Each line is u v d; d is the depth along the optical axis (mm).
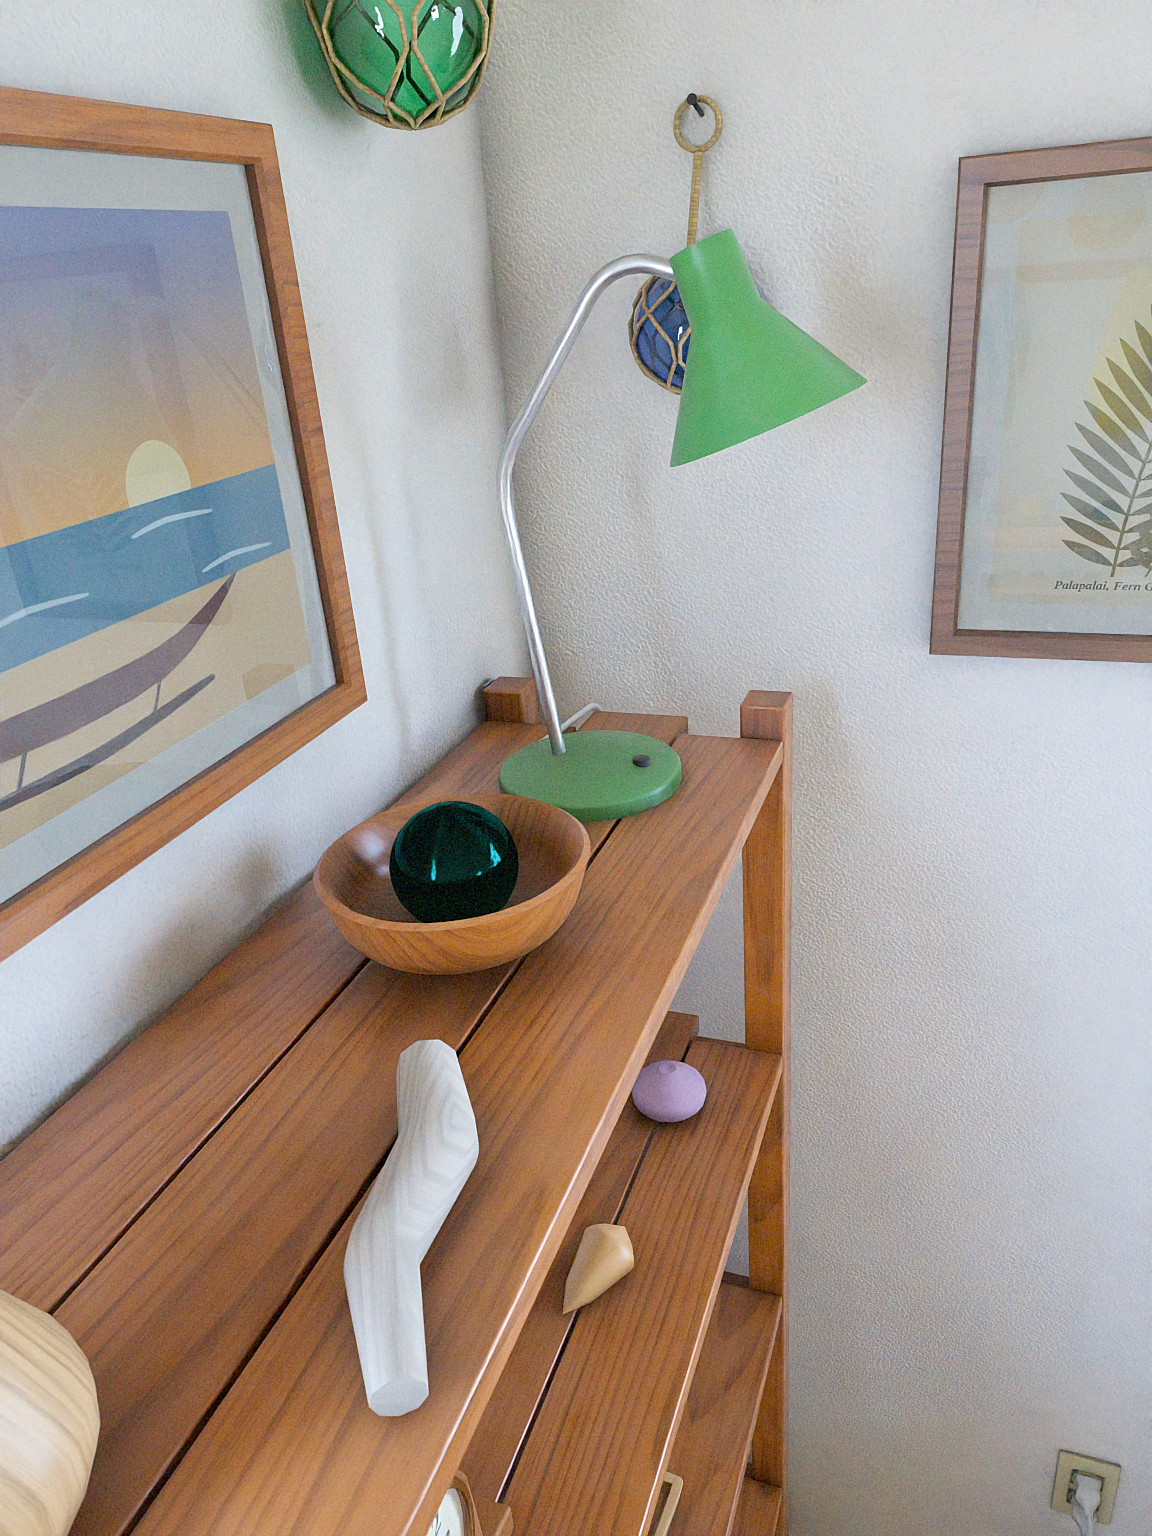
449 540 967
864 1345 1415
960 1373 1377
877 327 913
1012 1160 1215
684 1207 922
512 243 987
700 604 1069
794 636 1050
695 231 890
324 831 818
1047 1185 1213
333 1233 494
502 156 959
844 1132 1281
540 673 870
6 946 526
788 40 850
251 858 738
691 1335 812
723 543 1036
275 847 762
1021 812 1045
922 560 979
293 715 740
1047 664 979
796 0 838
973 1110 1206
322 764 809
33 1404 338
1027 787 1033
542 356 1021
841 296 913
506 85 934
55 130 514
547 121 935
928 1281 1332
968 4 803
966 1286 1314
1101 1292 1249
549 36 907
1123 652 930
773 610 1046
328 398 779
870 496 972
